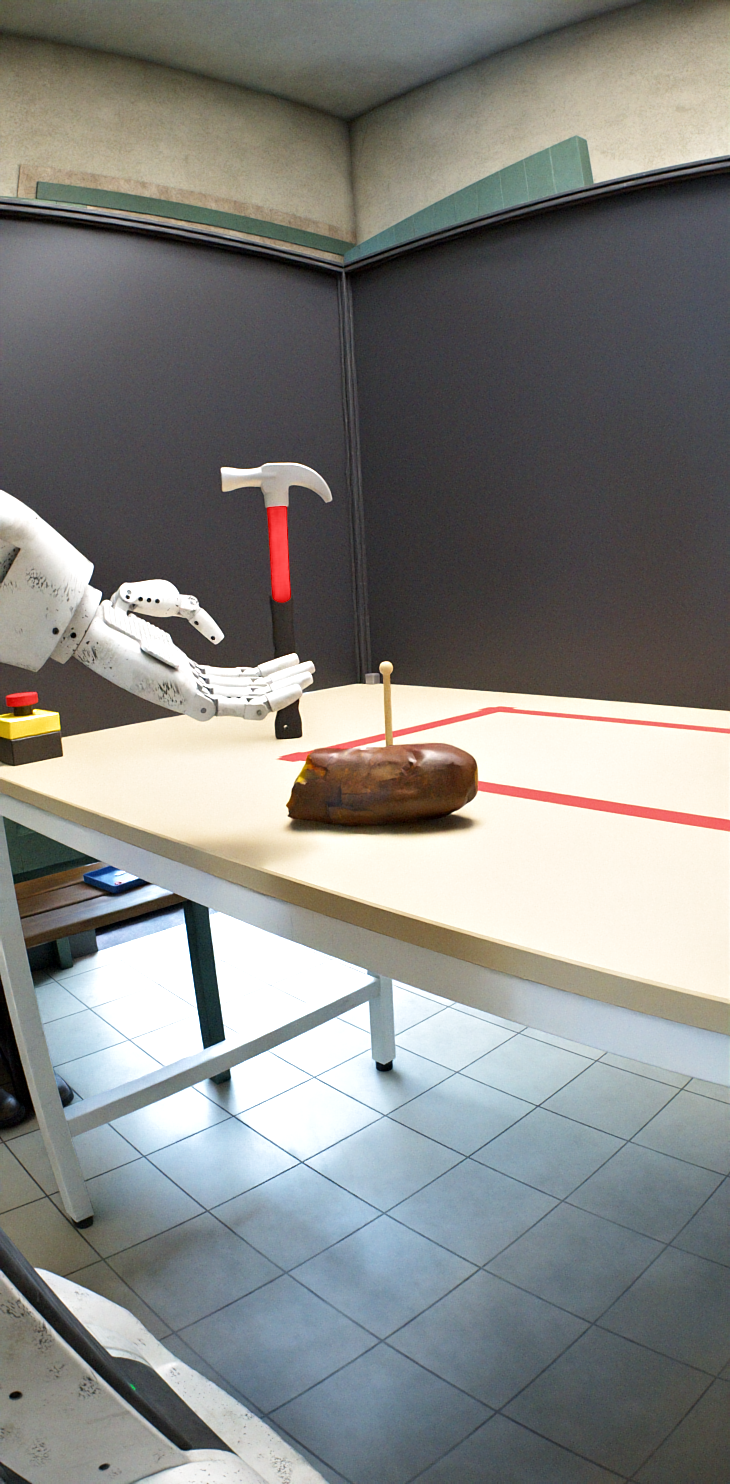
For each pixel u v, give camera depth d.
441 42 1.959
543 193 1.796
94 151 1.908
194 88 2.072
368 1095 1.554
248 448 1.312
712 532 1.050
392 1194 1.252
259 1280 1.054
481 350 1.245
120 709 1.202
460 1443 0.737
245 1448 0.488
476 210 2.001
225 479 0.967
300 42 1.937
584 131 1.904
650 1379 0.797
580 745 0.915
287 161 2.364
